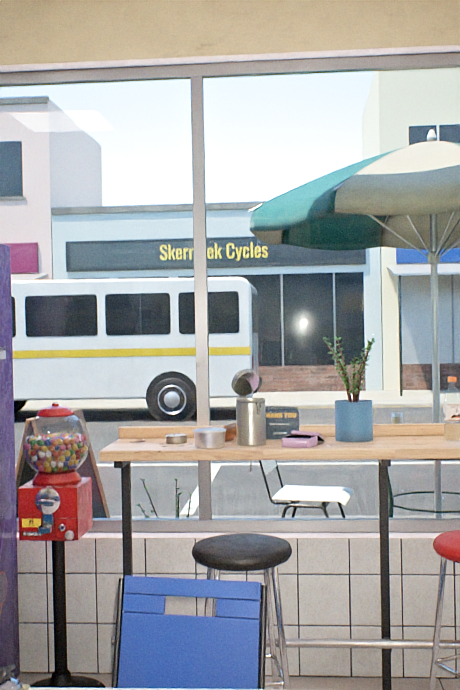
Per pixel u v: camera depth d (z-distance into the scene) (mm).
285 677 2778
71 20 3476
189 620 1958
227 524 3541
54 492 3162
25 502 3174
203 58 3457
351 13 3385
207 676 1920
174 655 1946
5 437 3348
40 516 3171
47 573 3517
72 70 3566
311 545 3426
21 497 3175
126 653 1971
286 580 3436
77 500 3160
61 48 3481
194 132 3528
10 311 3433
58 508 3165
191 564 3466
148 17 3451
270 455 3068
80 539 3502
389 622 3202
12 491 3417
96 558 3499
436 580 3388
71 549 3506
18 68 3541
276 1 3408
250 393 3263
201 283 3535
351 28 3386
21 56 3495
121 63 3501
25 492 3174
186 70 3527
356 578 3414
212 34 3431
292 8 3404
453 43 3355
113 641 3170
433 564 3388
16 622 3436
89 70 3560
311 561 3427
